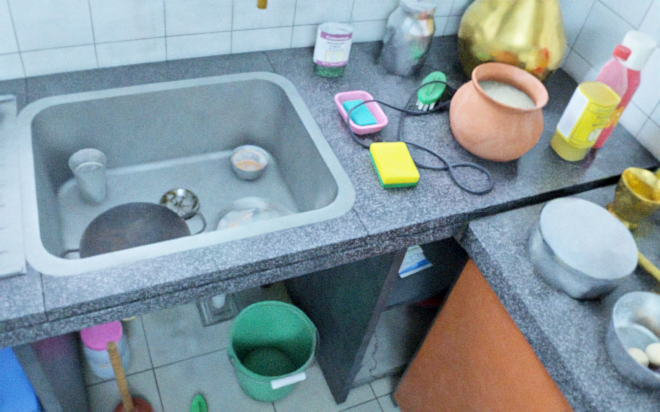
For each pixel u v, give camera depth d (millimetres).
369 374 1656
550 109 1366
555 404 966
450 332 1251
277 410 1596
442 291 1443
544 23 1240
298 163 1224
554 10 1247
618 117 1222
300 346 1635
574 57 1487
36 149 1045
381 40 1456
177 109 1217
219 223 1206
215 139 1316
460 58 1386
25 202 909
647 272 1050
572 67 1500
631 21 1302
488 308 1103
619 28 1337
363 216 1015
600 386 871
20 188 927
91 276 837
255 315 1600
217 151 1342
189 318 1751
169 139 1262
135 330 1691
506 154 1129
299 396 1636
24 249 847
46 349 1010
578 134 1177
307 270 983
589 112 1137
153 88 1167
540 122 1130
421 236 1058
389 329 1774
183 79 1207
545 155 1232
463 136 1145
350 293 1370
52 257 846
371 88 1296
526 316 966
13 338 794
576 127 1174
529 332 966
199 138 1295
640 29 1284
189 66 1243
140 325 1705
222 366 1660
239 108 1284
